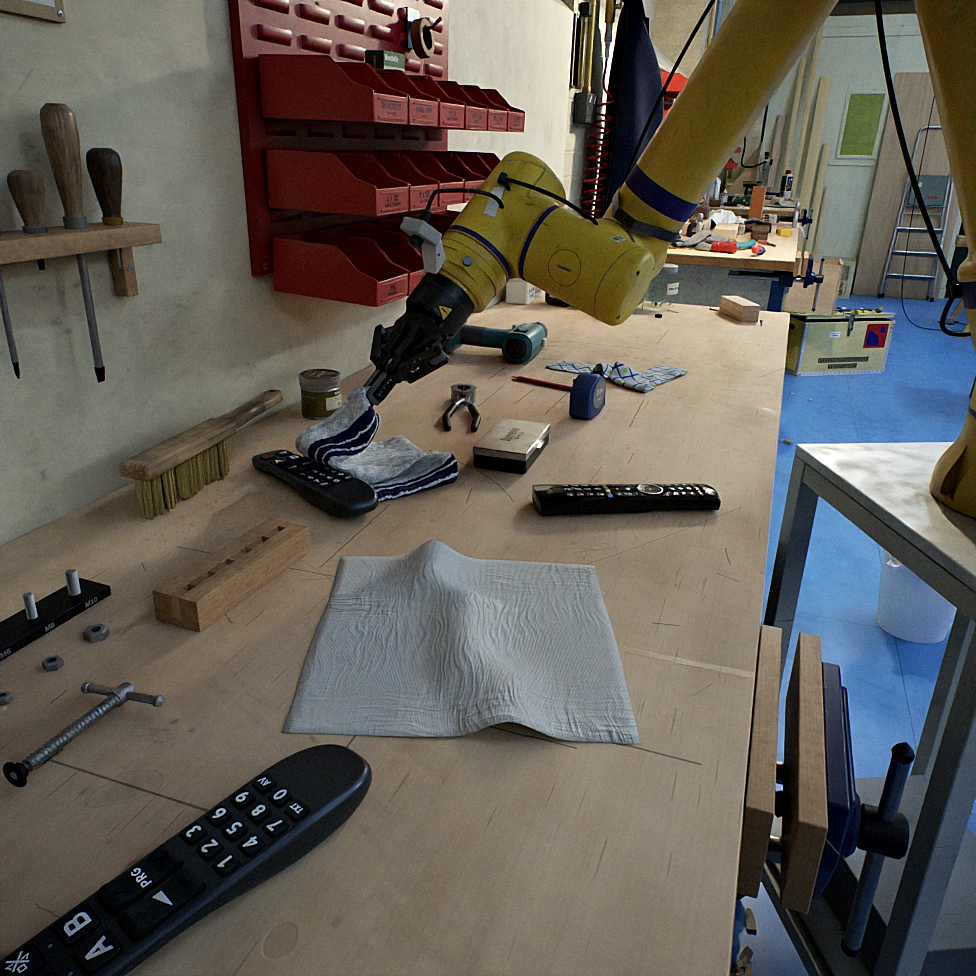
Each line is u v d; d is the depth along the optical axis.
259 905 0.454
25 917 0.445
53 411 0.876
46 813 0.511
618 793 0.539
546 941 0.438
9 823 0.504
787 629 1.295
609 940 0.440
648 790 0.542
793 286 4.697
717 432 1.231
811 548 2.893
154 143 0.953
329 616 0.726
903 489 1.054
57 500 0.899
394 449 1.101
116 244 0.843
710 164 1.016
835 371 5.146
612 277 0.957
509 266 1.022
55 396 0.875
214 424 0.994
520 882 0.472
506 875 0.476
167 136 0.971
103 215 0.864
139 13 0.905
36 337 0.842
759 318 2.073
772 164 7.979
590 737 0.587
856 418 4.323
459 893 0.464
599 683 0.646
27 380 0.840
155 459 0.882
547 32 2.237
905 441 3.998
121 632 0.696
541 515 0.938
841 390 4.824
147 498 0.890
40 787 0.531
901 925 0.980
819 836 0.521
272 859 0.460
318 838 0.485
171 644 0.682
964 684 0.862
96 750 0.564
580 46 2.528
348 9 1.266
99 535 0.862
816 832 0.521
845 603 2.547
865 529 1.037
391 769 0.553
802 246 8.224
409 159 1.372
